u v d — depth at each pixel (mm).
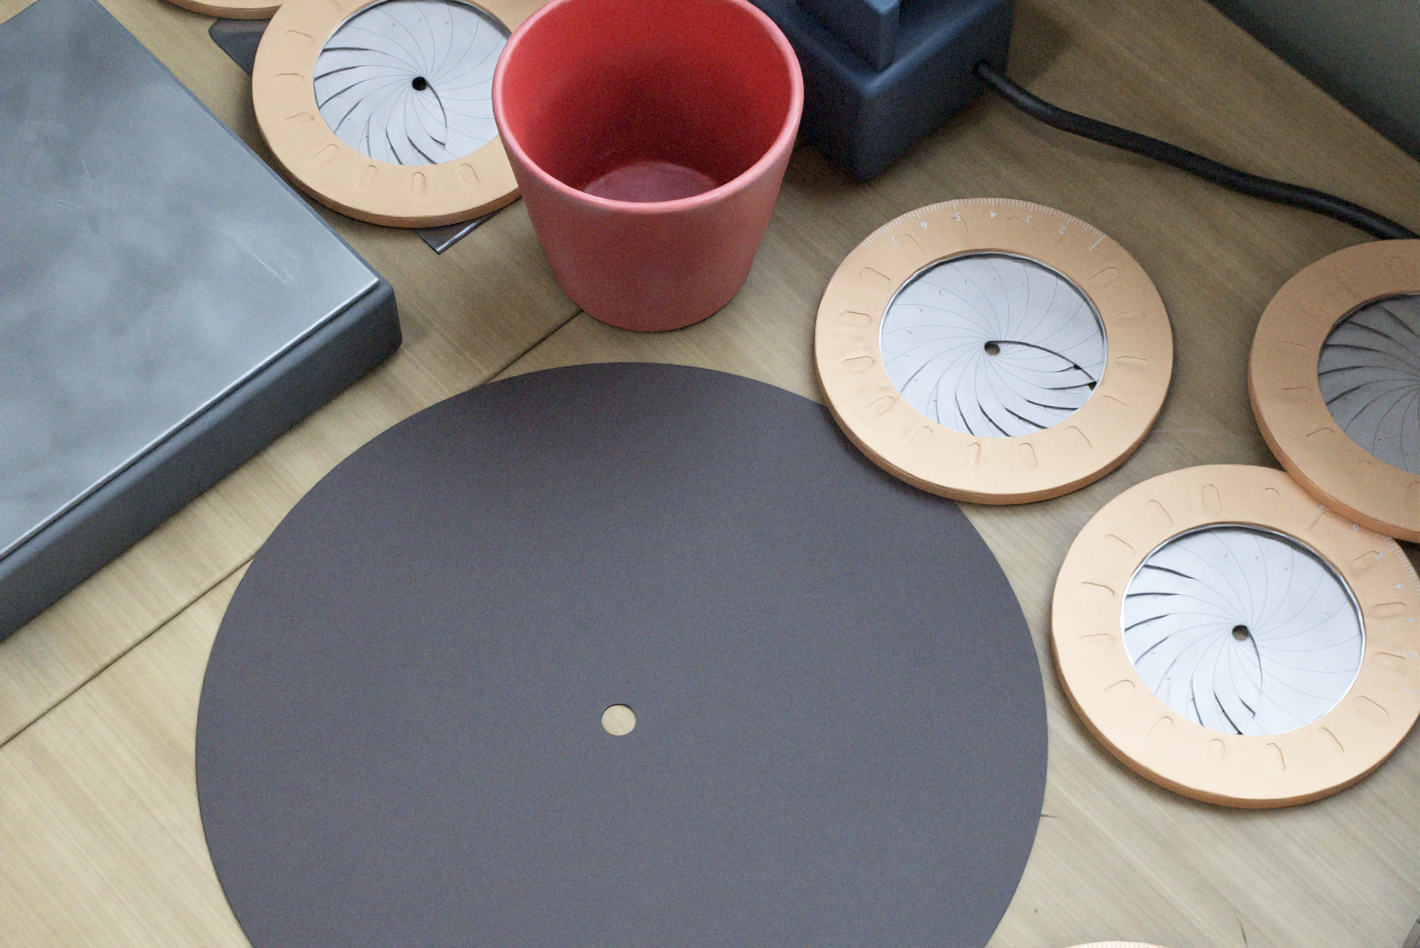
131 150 1069
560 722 991
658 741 986
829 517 1027
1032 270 1073
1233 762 964
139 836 979
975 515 1025
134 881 971
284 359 1024
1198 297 1067
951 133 1111
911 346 1059
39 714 1005
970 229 1078
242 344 1023
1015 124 1111
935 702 988
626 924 953
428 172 1101
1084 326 1059
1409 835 956
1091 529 1011
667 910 955
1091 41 1130
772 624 1006
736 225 1008
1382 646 983
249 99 1136
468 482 1042
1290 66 1119
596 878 962
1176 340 1058
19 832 982
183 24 1157
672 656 1002
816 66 1060
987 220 1080
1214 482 1018
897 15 1028
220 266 1041
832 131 1081
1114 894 951
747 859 962
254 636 1014
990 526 1023
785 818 969
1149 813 965
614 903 957
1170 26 1131
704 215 988
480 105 1120
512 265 1090
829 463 1038
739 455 1042
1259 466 1021
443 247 1095
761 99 1040
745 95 1050
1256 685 984
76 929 963
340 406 1062
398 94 1124
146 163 1066
